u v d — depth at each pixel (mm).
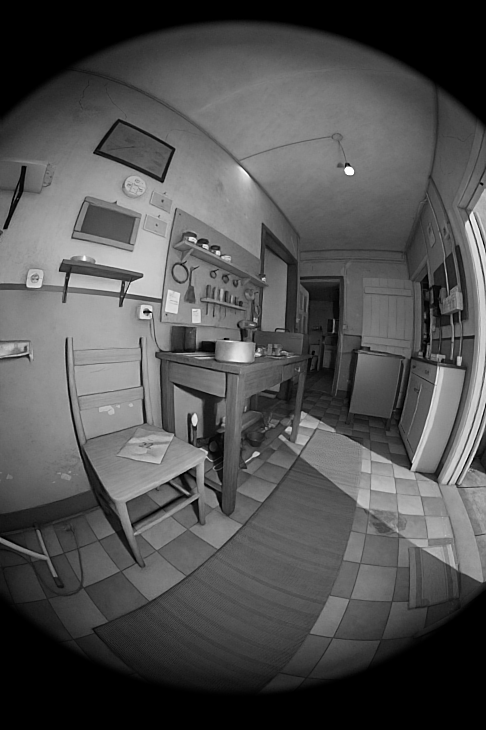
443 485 676
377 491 879
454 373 817
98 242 614
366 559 426
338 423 2031
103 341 742
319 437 1707
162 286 967
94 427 718
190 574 432
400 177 887
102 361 692
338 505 831
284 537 657
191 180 940
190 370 889
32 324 460
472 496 413
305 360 1538
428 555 264
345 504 828
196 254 1055
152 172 704
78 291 607
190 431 1267
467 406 665
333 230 2339
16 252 328
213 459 1041
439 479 734
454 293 827
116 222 658
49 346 534
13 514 249
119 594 240
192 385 888
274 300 2948
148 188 732
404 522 554
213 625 202
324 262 3104
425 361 1136
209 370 823
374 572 337
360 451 1392
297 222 2327
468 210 421
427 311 2332
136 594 271
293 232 2517
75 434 635
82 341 658
